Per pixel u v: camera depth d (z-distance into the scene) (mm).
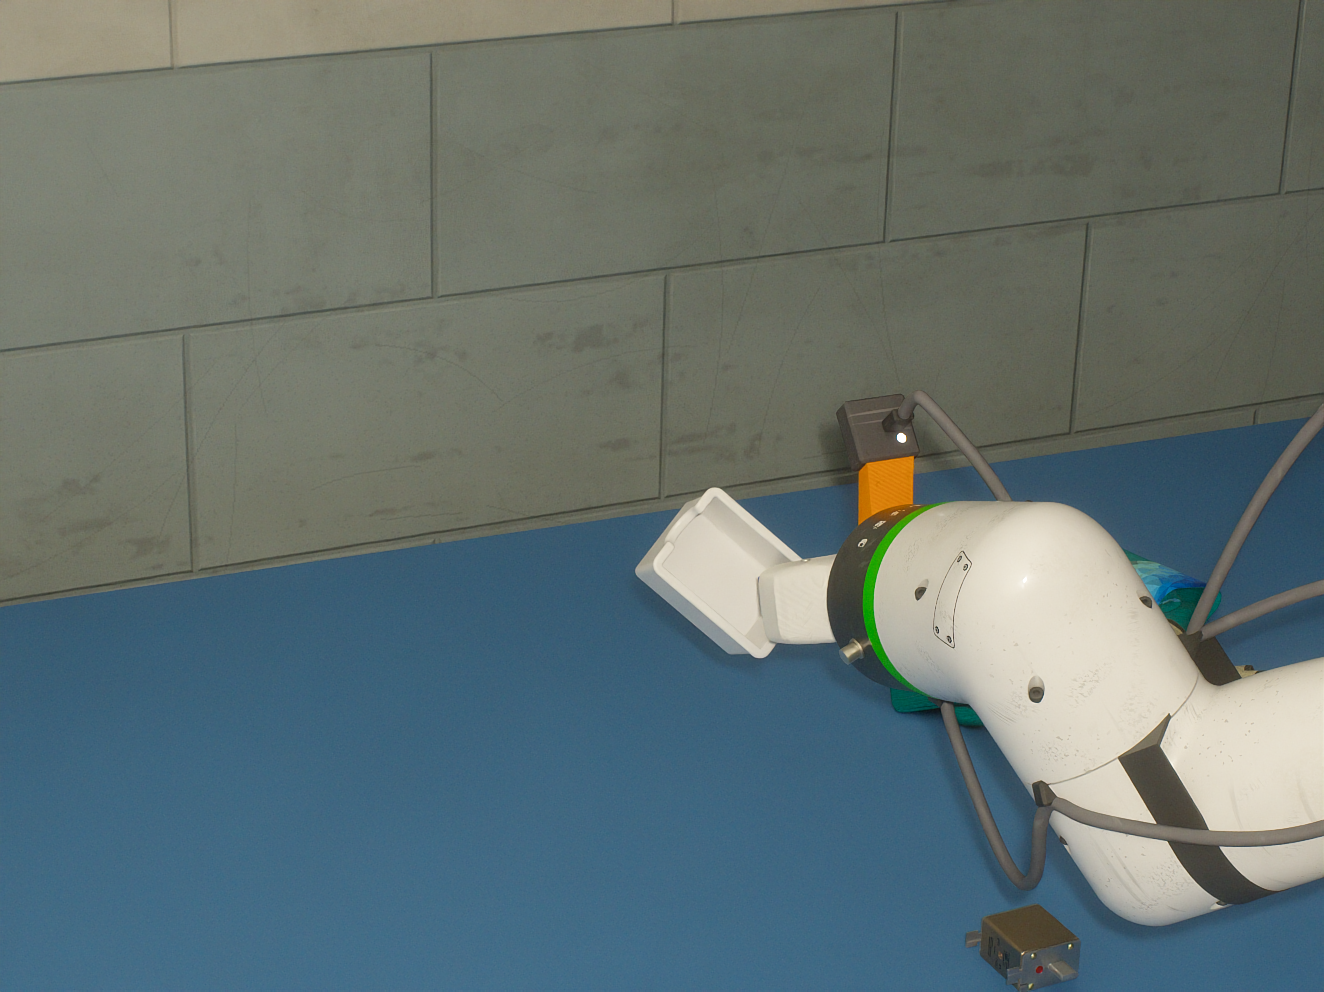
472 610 2373
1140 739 1405
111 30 2352
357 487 2601
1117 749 1405
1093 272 2857
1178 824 1405
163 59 2380
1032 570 1386
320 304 2520
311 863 1996
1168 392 2952
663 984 1867
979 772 2141
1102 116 2793
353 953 1892
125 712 2193
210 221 2449
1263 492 1406
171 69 2386
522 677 2264
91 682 2237
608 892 1971
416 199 2522
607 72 2554
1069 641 1392
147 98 2386
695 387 2712
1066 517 1406
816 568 1600
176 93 2395
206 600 2378
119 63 2365
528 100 2532
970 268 2793
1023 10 2712
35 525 2483
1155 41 2787
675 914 1947
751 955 1902
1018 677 1401
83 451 2477
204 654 2287
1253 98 2861
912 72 2685
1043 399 2888
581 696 2237
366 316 2543
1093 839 1431
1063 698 1400
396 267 2537
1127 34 2771
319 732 2172
